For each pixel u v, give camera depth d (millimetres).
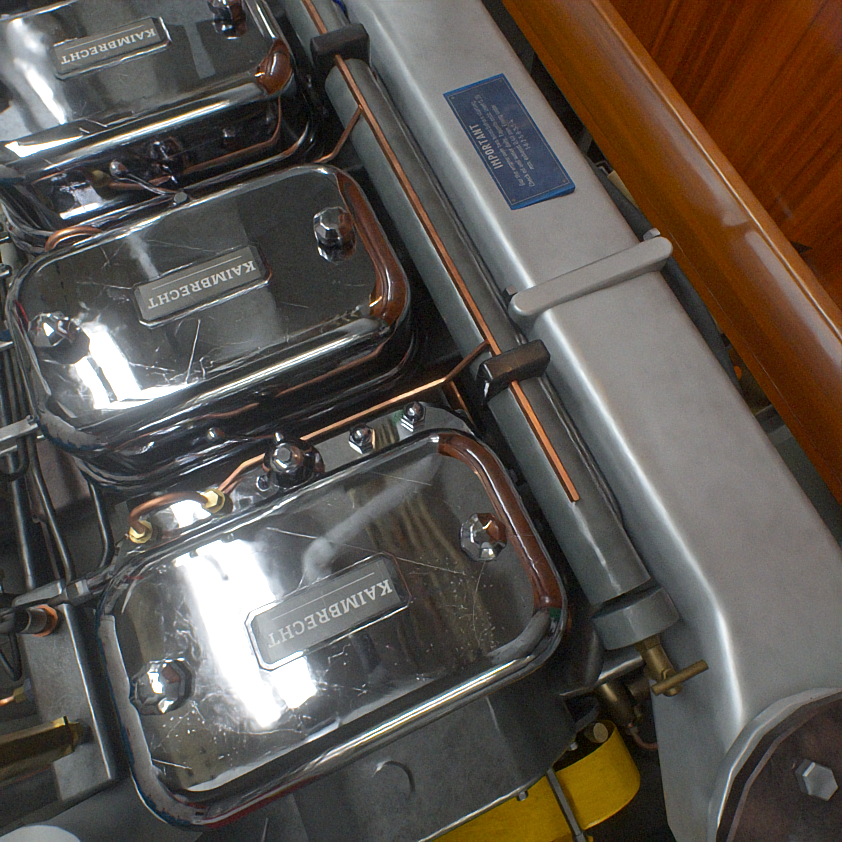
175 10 523
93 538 1345
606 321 516
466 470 398
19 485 721
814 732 349
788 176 528
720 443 487
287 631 363
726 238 505
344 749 350
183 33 514
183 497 438
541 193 552
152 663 346
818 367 469
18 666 735
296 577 376
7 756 474
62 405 410
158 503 430
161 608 370
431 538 384
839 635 441
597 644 519
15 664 733
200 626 367
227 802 340
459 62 606
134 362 420
